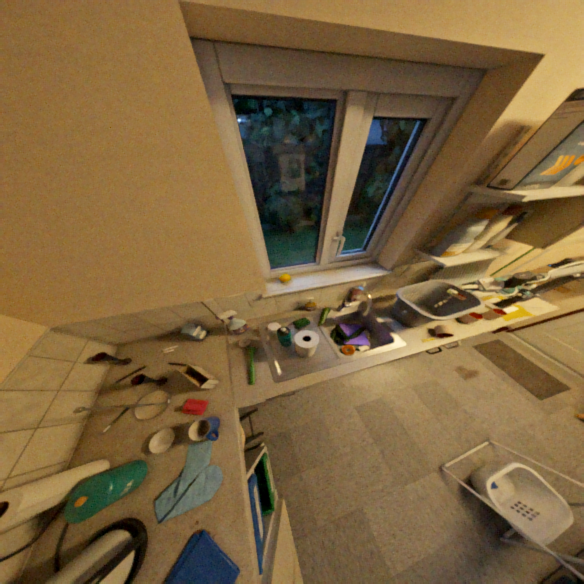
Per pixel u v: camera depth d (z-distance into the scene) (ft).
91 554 1.314
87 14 0.717
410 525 3.186
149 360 2.824
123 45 0.792
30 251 1.416
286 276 2.937
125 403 2.357
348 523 3.206
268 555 2.052
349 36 1.002
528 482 3.362
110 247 1.561
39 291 1.748
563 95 1.483
